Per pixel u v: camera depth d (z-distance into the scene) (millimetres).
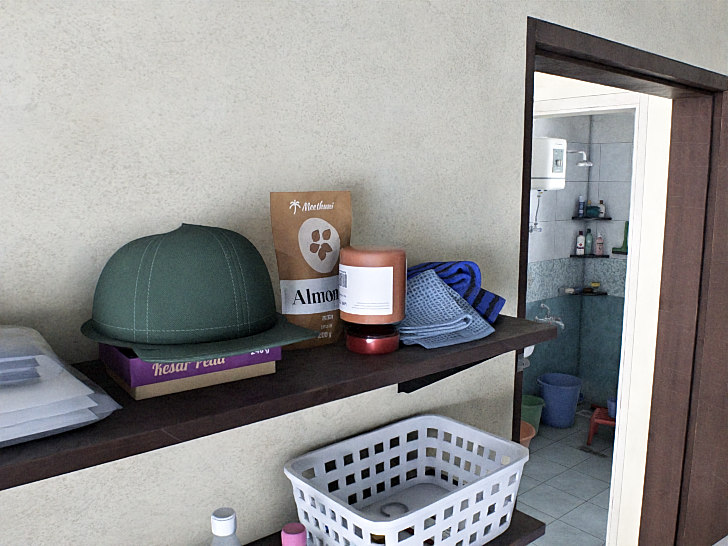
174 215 716
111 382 600
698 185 1748
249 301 568
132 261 557
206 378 589
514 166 1104
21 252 617
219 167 745
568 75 1394
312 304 718
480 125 1033
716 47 1595
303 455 853
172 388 570
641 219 2012
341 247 753
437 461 992
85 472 683
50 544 666
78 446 454
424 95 944
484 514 813
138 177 684
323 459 874
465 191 1028
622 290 4868
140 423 500
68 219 642
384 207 919
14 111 597
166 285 538
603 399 5082
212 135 734
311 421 879
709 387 1748
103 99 650
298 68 798
